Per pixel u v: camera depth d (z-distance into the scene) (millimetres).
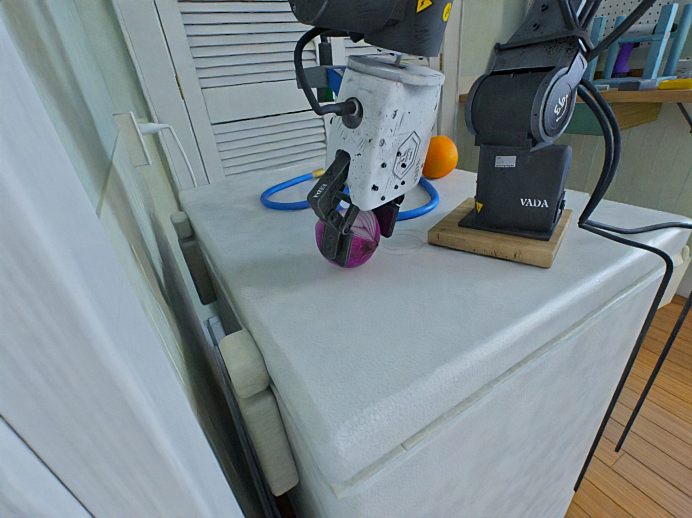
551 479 513
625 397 1126
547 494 540
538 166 327
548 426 397
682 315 433
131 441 65
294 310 309
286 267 382
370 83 225
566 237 382
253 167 1327
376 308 300
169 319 327
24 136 51
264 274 373
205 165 1227
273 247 433
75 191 69
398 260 372
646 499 868
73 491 63
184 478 77
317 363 248
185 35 1058
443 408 240
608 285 322
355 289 330
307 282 349
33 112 60
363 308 301
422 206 477
